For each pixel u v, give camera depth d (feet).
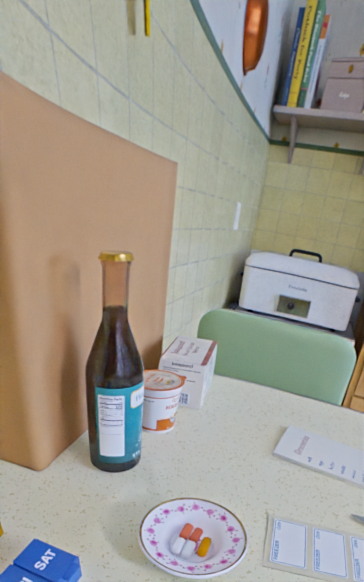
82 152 0.978
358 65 4.329
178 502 1.244
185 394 1.846
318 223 5.875
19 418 1.237
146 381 1.568
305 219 5.895
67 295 1.171
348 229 5.795
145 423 1.643
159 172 1.425
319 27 4.272
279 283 5.253
